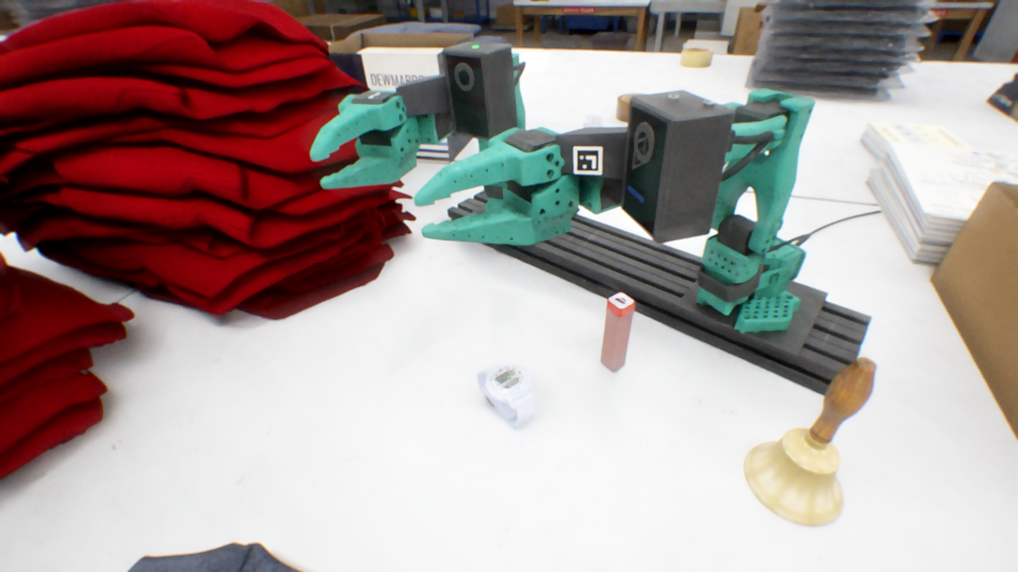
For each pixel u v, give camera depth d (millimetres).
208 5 532
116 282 724
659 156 227
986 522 399
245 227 534
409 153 389
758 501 420
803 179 932
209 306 585
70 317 495
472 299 663
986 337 529
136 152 537
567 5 4826
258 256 587
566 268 684
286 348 596
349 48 1106
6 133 545
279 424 503
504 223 294
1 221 710
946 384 517
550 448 469
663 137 220
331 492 440
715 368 546
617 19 6848
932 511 408
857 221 798
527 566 383
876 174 871
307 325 630
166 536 412
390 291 684
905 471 438
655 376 539
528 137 286
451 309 647
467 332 609
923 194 708
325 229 619
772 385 523
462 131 389
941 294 629
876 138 1004
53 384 479
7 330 446
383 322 629
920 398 503
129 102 499
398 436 486
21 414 447
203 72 519
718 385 526
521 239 304
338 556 394
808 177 938
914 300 630
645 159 239
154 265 596
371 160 378
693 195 235
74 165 543
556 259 679
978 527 396
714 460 453
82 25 504
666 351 570
